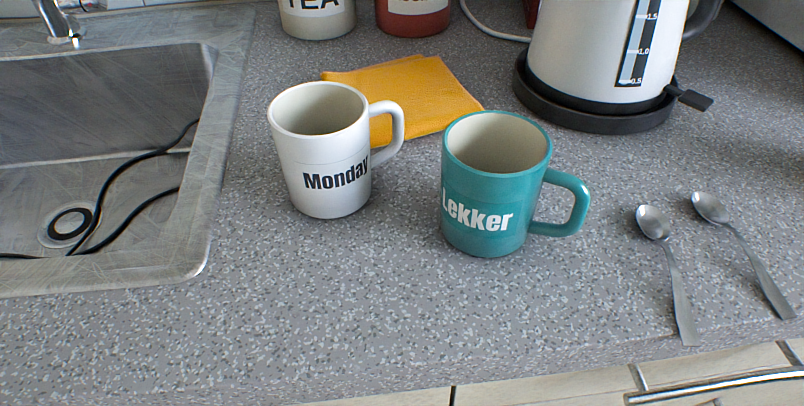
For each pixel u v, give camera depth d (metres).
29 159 0.763
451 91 0.564
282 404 0.364
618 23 0.460
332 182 0.408
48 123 0.729
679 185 0.470
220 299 0.384
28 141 0.743
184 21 0.721
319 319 0.371
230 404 0.355
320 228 0.435
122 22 0.726
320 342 0.358
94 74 0.691
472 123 0.399
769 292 0.377
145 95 0.721
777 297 0.375
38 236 0.658
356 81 0.581
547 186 0.470
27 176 0.747
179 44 0.680
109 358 0.349
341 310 0.376
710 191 0.464
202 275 0.401
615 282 0.392
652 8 0.448
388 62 0.616
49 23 0.662
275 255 0.414
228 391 0.342
